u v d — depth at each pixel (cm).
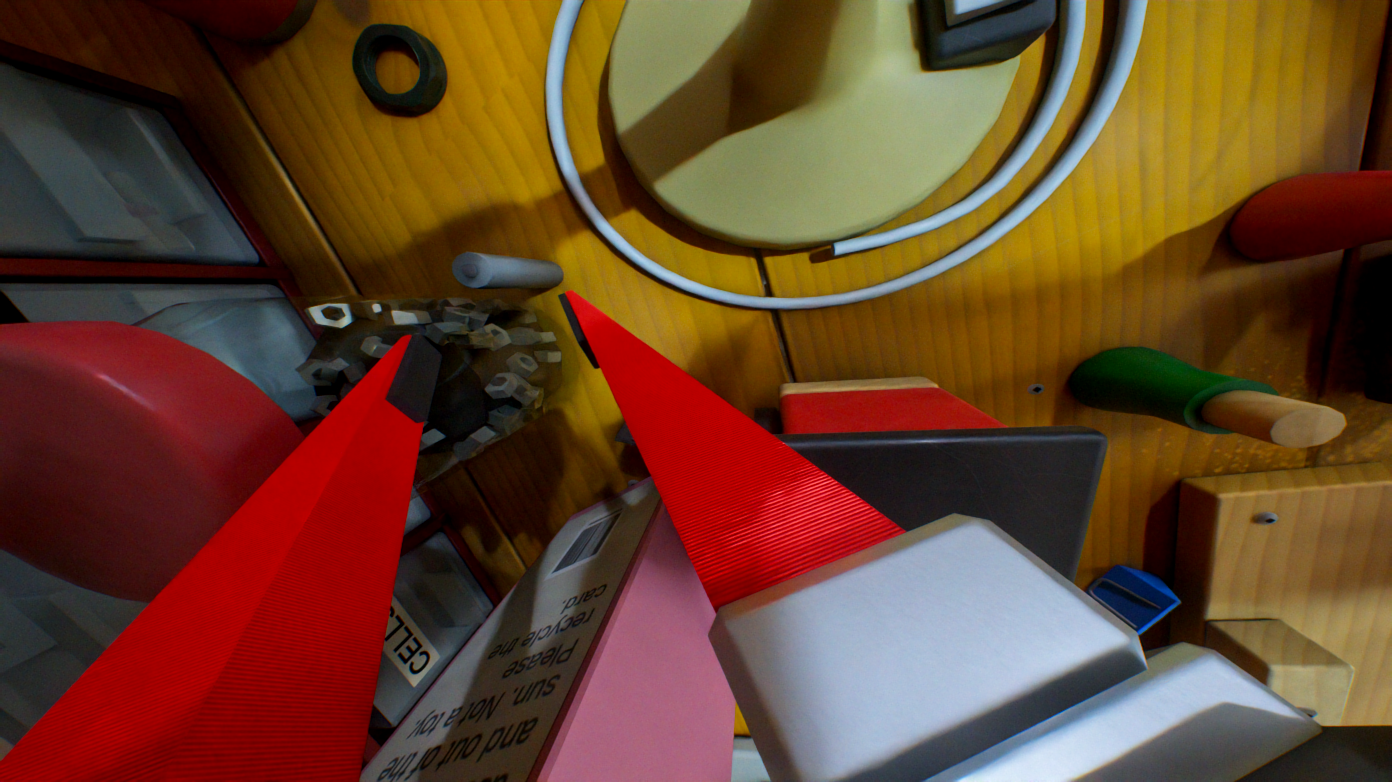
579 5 13.4
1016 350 15.7
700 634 12.1
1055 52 12.3
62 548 7.7
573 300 9.2
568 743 7.6
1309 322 14.0
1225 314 14.3
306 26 15.1
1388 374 13.3
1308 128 12.2
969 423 10.3
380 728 18.6
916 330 16.0
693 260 16.3
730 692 11.4
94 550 7.6
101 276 13.5
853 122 11.6
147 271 14.5
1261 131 12.3
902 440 8.4
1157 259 14.0
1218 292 14.1
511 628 13.2
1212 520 15.7
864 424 10.9
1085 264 14.3
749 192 13.2
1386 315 13.0
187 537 7.0
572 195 16.0
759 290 16.3
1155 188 13.2
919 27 10.7
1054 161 13.3
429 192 16.8
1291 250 12.5
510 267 13.5
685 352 17.8
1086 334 15.2
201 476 6.4
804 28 8.6
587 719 8.2
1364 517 14.7
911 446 8.3
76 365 6.0
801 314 16.4
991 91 11.7
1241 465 16.1
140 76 16.6
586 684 8.7
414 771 9.2
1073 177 13.4
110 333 6.8
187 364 6.9
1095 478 8.0
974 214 14.2
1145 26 11.8
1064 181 13.5
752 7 9.2
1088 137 12.6
